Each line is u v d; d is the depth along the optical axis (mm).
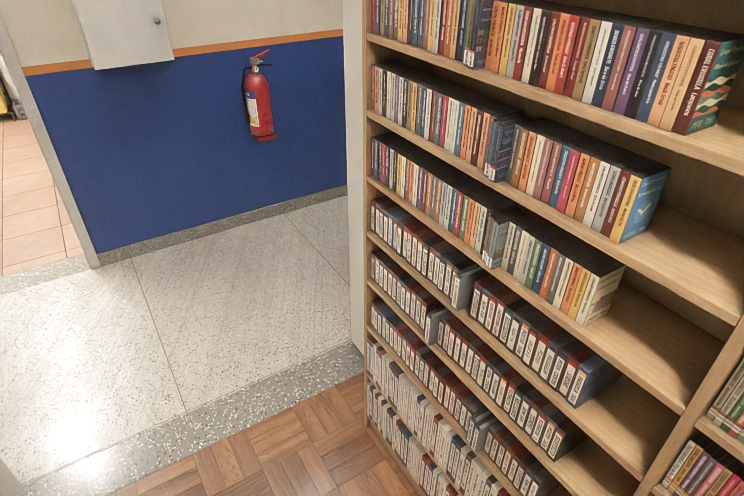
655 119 621
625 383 959
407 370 1472
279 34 2736
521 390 1040
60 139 2423
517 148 835
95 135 2497
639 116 638
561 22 693
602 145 753
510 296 1018
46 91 2294
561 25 695
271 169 3137
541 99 745
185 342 2356
